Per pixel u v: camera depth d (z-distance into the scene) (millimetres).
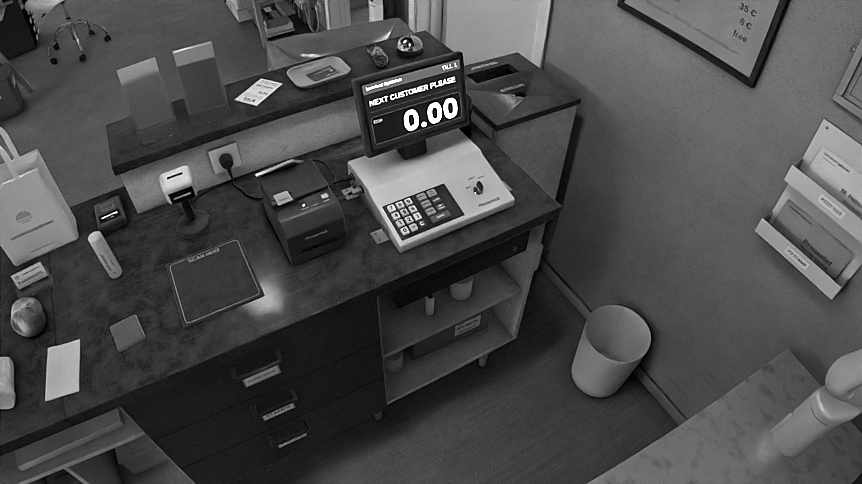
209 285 1221
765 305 1413
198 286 1217
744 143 1307
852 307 1153
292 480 1769
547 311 2299
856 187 1049
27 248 1230
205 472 1402
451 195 1383
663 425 1931
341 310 1224
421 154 1452
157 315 1159
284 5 4009
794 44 1076
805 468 1073
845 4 929
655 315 1874
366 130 1289
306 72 1520
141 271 1245
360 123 1285
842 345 1207
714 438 1140
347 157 1554
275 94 1449
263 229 1352
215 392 1187
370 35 2531
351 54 1607
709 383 1723
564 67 1840
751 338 1496
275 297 1208
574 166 2001
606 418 1957
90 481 1231
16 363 1043
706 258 1568
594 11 1608
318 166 1525
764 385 1232
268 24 3846
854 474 1051
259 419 1361
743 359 1550
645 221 1762
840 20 954
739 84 1254
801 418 1033
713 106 1354
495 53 3005
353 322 1291
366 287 1236
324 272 1263
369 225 1370
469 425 1938
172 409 1144
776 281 1353
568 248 2228
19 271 1226
